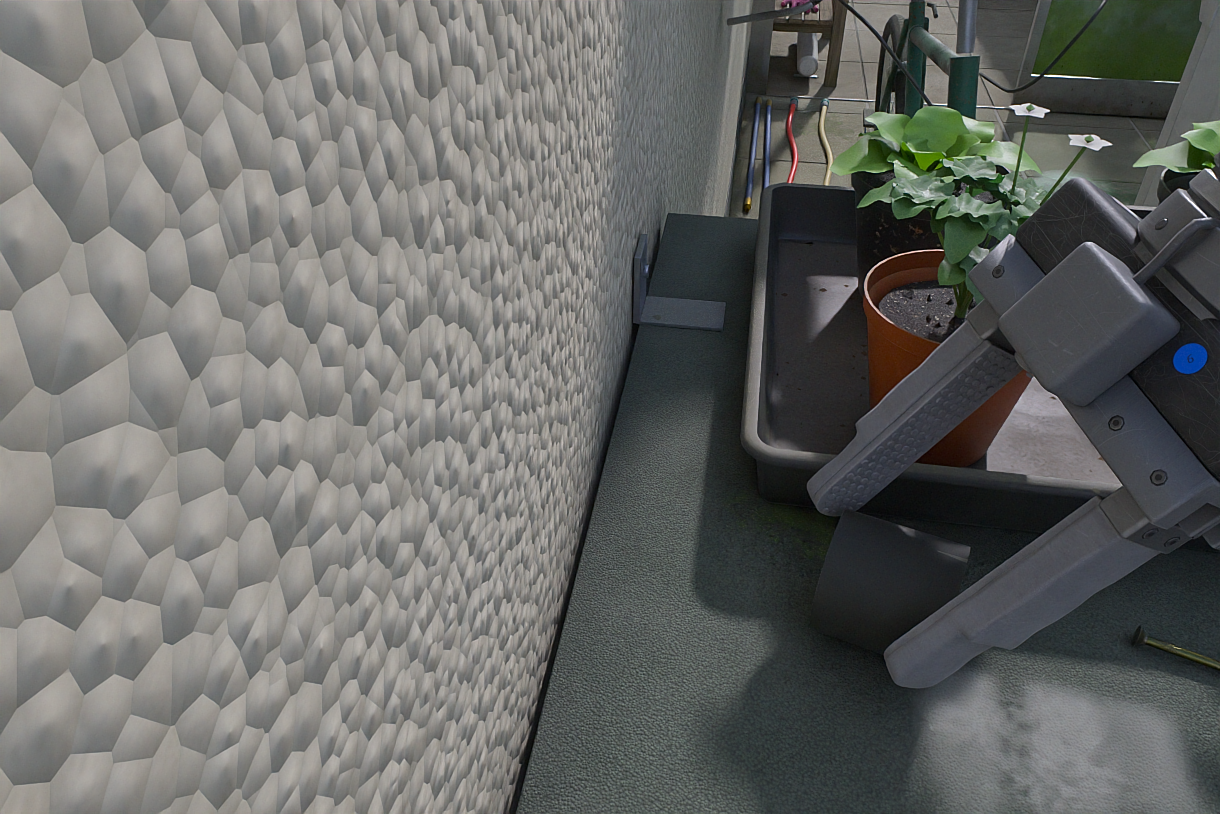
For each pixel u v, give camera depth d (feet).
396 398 0.601
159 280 0.345
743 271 2.030
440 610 0.746
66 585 0.311
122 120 0.316
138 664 0.355
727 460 1.539
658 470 1.520
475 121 0.710
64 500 0.306
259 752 0.461
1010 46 13.041
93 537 0.323
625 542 1.393
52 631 0.307
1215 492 0.830
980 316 1.095
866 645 1.175
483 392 0.809
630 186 1.647
